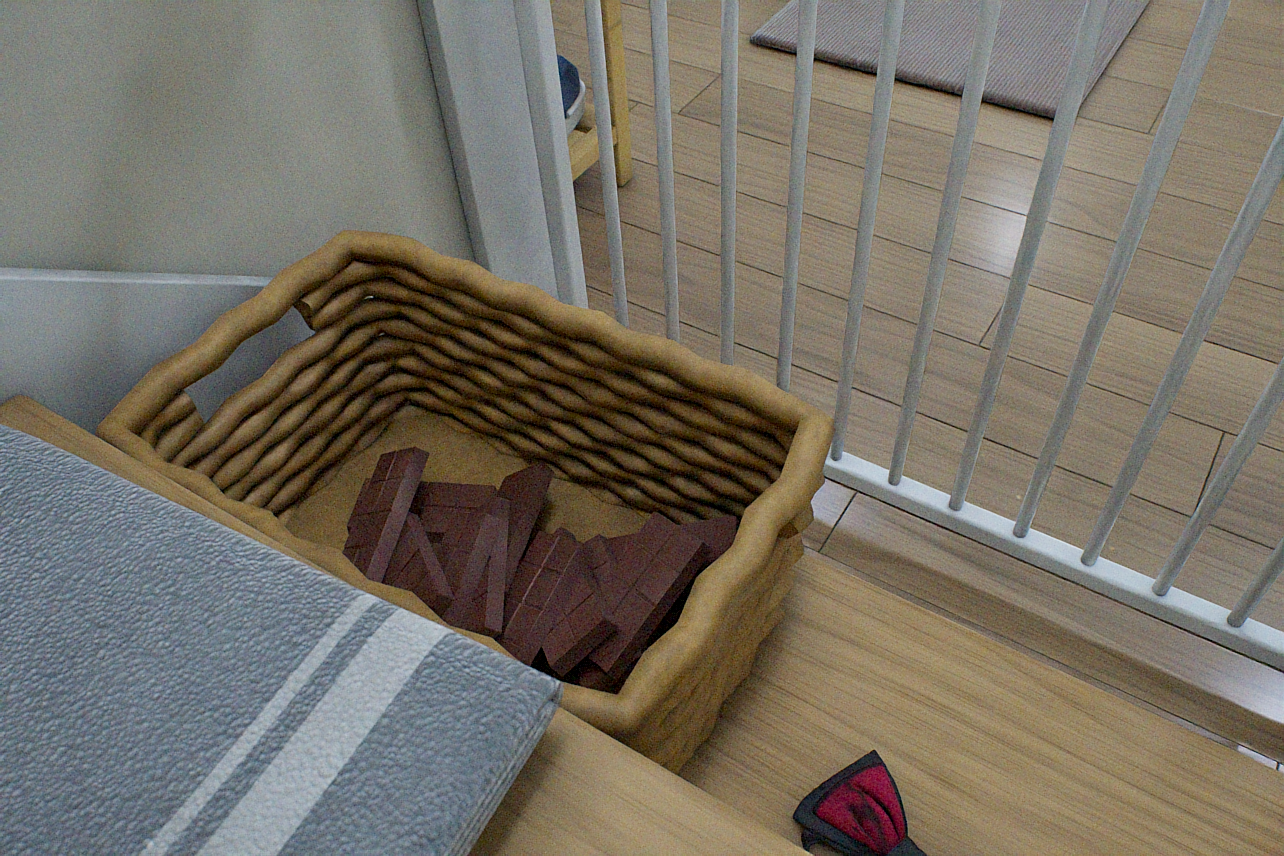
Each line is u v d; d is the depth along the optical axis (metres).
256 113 0.676
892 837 0.565
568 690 0.468
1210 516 0.745
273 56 0.670
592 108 1.314
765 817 0.594
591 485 0.745
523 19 0.777
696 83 1.522
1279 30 1.548
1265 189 0.570
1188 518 0.956
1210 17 0.528
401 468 0.698
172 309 0.654
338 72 0.721
